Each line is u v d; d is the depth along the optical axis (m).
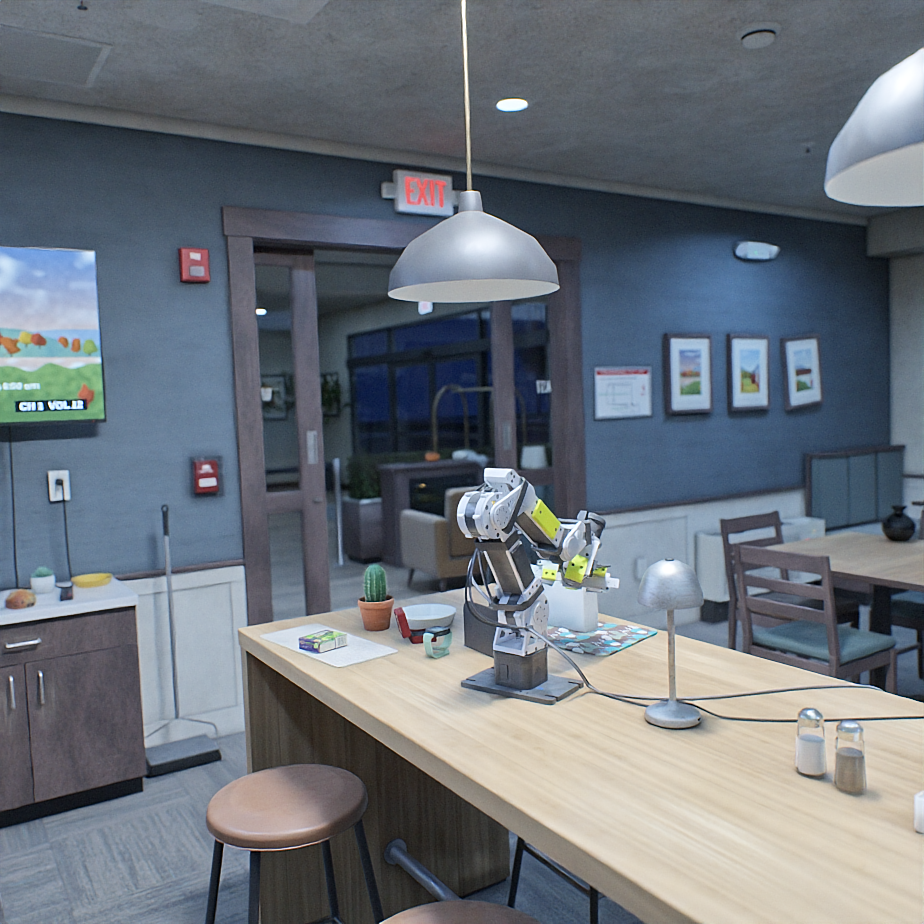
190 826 3.075
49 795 3.107
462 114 3.811
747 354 5.731
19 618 3.007
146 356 3.692
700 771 1.269
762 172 5.019
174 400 3.762
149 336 3.696
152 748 3.635
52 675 3.098
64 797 3.219
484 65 3.265
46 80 3.230
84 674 3.156
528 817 1.163
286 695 2.235
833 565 3.538
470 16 2.845
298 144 4.006
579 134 4.164
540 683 1.650
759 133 4.257
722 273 5.609
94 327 3.455
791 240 5.972
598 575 1.888
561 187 4.870
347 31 2.924
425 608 2.252
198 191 3.785
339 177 4.141
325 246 4.137
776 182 5.273
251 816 1.736
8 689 3.024
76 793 3.241
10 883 2.742
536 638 1.644
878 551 3.802
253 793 1.837
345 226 4.141
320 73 3.283
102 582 3.415
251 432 3.932
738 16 2.922
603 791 1.217
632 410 5.216
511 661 1.634
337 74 3.299
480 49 3.115
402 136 4.092
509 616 1.648
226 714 3.922
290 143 3.985
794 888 0.962
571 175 4.883
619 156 4.572
